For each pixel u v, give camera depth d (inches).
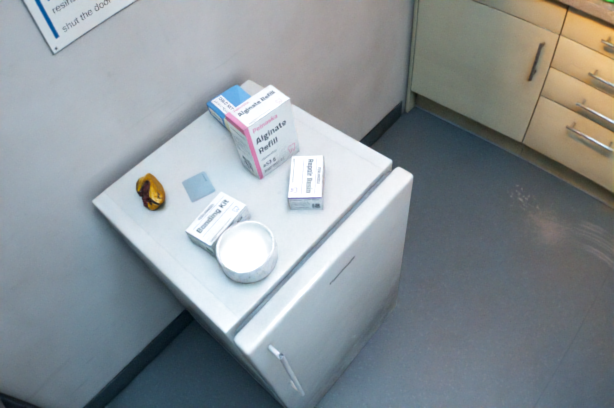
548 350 61.72
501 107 73.91
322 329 43.53
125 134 43.31
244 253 36.81
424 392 60.67
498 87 71.61
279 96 38.32
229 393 63.38
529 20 59.78
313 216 38.91
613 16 49.13
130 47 38.90
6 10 29.10
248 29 48.35
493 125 77.77
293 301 34.79
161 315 63.53
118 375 62.42
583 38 55.55
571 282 67.05
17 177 36.64
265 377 38.55
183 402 63.25
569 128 65.07
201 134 46.24
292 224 38.67
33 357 48.08
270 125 38.35
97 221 46.13
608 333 61.66
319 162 39.80
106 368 59.87
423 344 64.43
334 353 52.20
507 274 69.11
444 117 88.54
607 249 69.31
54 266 44.60
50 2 31.19
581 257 69.17
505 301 66.69
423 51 77.53
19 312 43.62
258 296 35.13
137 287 56.40
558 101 65.27
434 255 72.33
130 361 63.43
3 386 46.29
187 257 37.89
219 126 46.64
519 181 78.76
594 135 64.37
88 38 35.43
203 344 67.94
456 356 62.94
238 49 48.75
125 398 64.27
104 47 36.99
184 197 41.68
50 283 45.23
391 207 40.31
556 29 57.67
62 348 51.24
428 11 71.07
